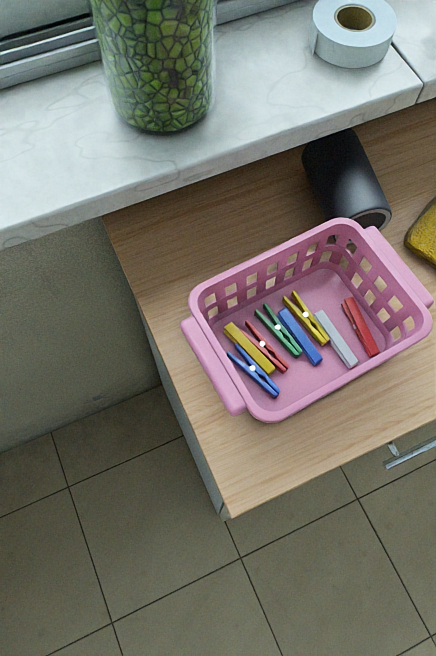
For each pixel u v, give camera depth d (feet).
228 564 3.938
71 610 3.795
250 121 1.641
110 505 4.096
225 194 2.127
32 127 1.620
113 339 3.228
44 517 4.053
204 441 1.714
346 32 1.694
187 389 1.786
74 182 1.534
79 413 4.219
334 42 1.680
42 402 3.649
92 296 2.649
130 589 3.858
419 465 4.251
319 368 1.809
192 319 1.615
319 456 1.698
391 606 3.831
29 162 1.563
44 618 3.772
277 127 1.632
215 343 1.576
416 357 1.844
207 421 1.741
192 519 4.061
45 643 3.708
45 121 1.631
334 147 1.927
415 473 4.224
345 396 1.782
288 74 1.728
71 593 3.840
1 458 4.234
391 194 2.137
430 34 1.816
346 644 3.729
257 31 1.812
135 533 4.015
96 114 1.645
